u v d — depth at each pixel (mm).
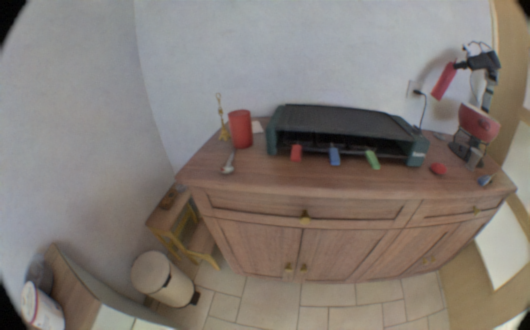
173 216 827
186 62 666
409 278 777
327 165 434
